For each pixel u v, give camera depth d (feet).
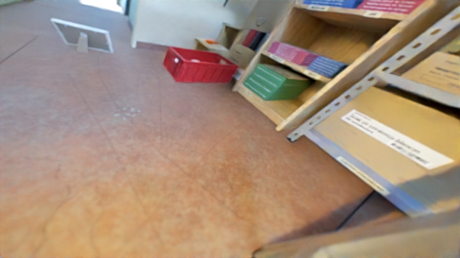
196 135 1.998
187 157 1.669
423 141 1.521
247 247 1.127
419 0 1.512
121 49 4.052
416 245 0.511
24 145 1.338
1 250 0.837
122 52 3.882
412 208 1.452
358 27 2.555
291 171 1.886
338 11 1.969
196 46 5.003
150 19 4.090
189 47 5.147
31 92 1.898
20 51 2.658
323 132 2.212
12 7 4.763
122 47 4.208
